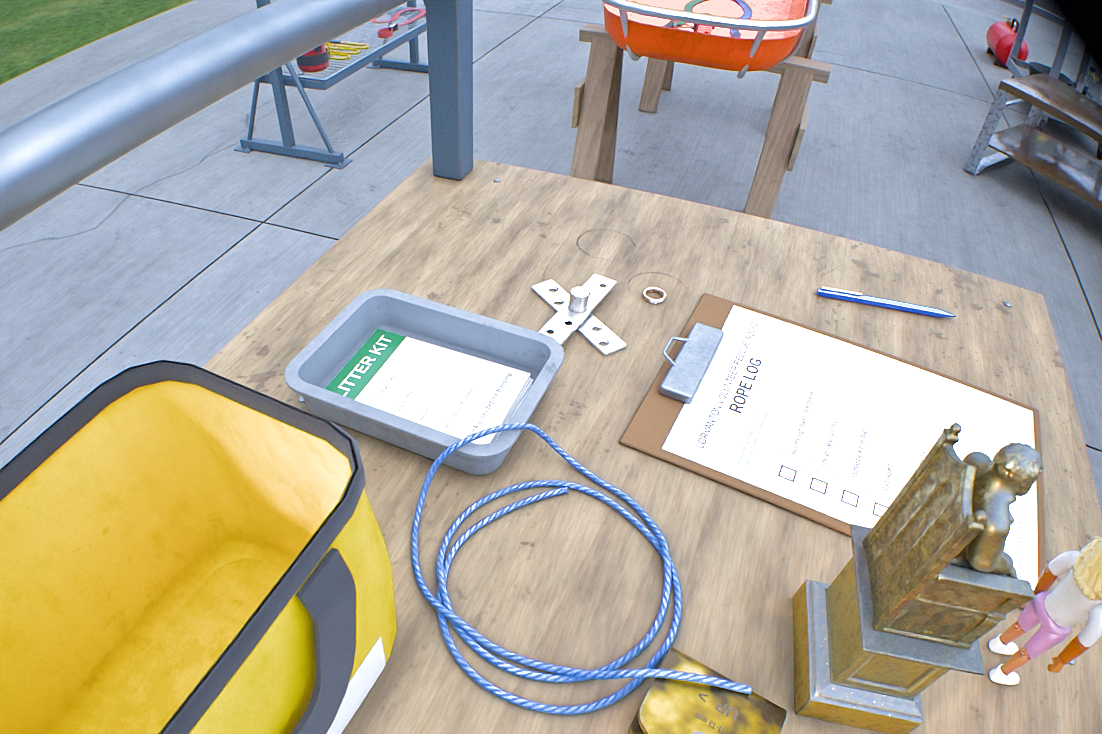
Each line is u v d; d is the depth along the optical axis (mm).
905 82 3546
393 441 497
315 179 2666
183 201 2582
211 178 2712
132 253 2328
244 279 2185
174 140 3014
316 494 345
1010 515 269
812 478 470
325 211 2482
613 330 595
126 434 332
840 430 501
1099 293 2110
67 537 318
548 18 4261
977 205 2517
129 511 352
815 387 534
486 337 549
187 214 2507
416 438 478
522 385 533
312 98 3304
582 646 393
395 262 678
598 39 2030
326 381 547
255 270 2220
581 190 775
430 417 511
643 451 493
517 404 523
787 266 662
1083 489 459
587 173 2269
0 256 2370
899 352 570
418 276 660
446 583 424
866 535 340
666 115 3071
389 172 2690
